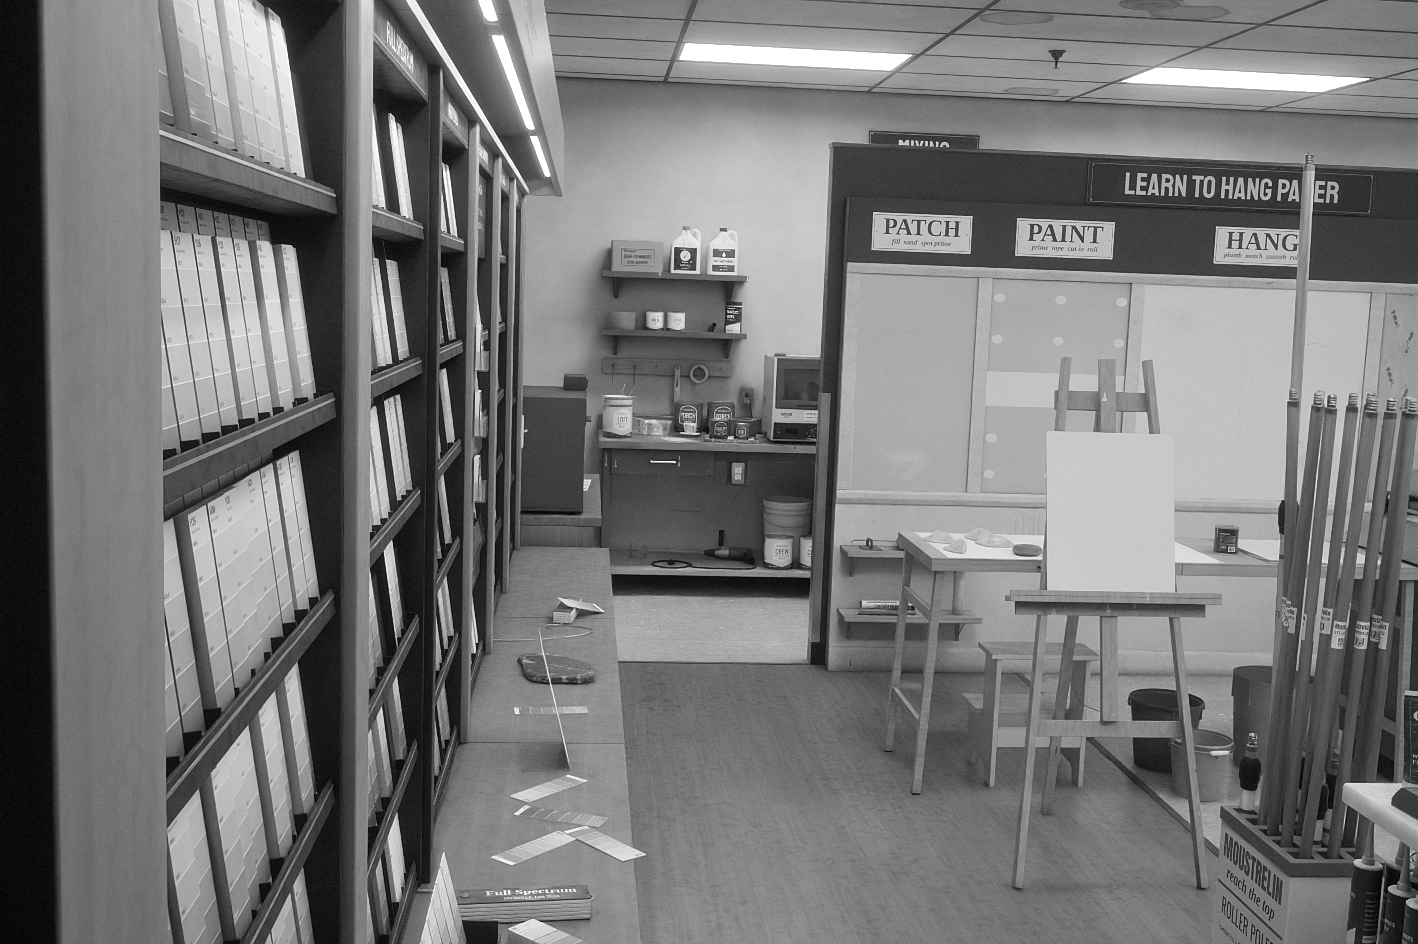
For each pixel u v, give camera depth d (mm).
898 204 6686
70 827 668
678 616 7956
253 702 1134
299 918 1485
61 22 632
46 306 625
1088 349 6847
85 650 683
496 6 1718
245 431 1091
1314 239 6874
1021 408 6855
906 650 6943
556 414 5455
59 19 629
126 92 722
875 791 5248
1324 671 3073
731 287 8731
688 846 4664
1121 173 6845
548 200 8752
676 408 8806
